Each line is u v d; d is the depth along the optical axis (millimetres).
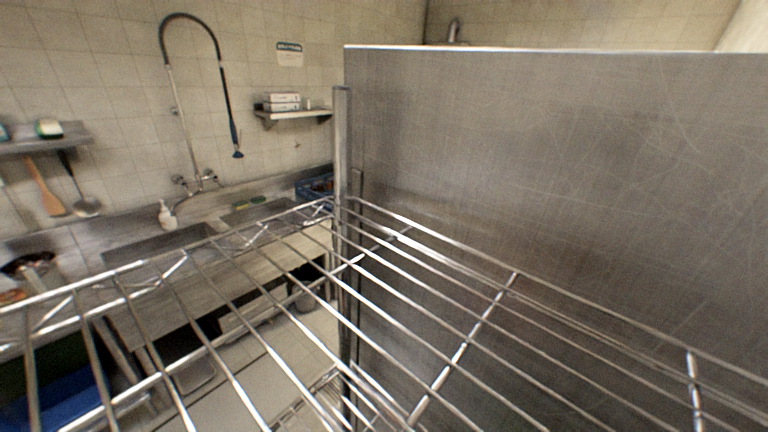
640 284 253
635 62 209
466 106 302
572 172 258
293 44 2026
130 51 1423
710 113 194
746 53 177
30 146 1151
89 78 1351
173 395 155
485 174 313
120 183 1573
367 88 381
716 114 193
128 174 1585
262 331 2130
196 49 1619
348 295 483
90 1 1273
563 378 332
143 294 260
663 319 250
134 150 1569
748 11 1364
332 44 2261
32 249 1384
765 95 177
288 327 2177
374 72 365
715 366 237
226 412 1626
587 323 294
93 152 1449
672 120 207
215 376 1810
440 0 2826
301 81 2172
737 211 201
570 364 321
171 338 2030
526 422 391
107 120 1447
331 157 2667
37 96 1254
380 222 453
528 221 299
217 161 1916
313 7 2042
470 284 376
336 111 338
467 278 376
